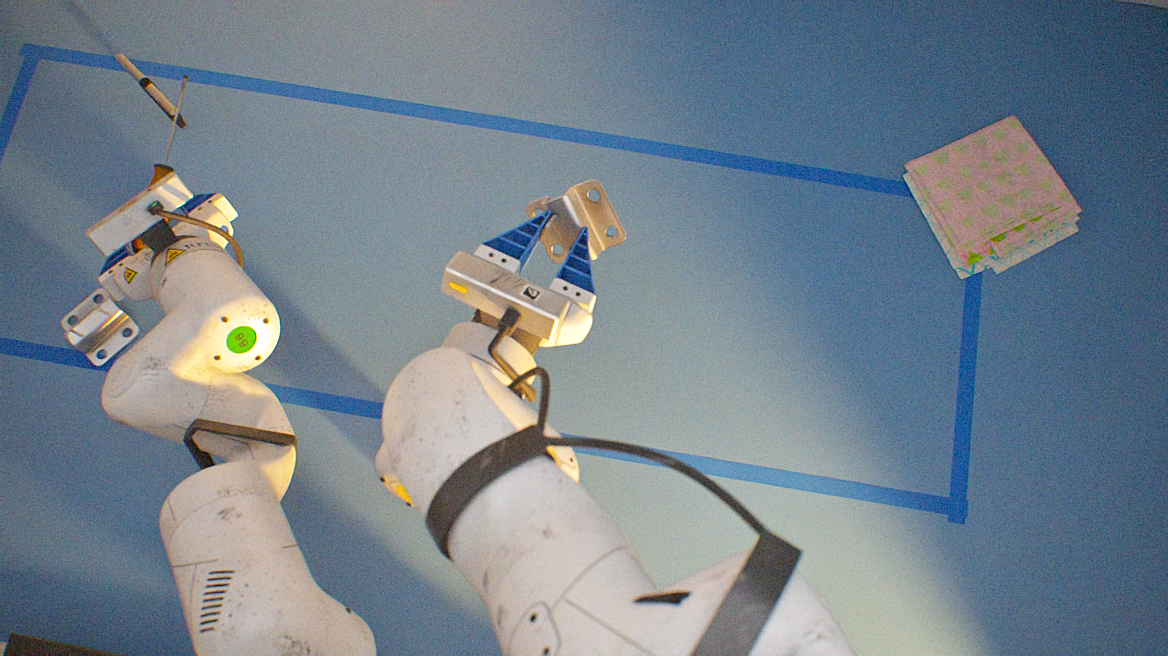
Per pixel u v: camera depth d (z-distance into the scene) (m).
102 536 1.035
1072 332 1.079
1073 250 1.106
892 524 1.025
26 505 1.046
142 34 1.204
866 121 1.154
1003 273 1.100
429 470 0.551
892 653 0.990
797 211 1.124
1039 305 1.089
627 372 1.075
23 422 1.071
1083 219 1.116
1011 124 1.134
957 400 1.060
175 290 0.818
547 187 1.138
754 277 1.103
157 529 1.037
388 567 1.022
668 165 1.143
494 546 0.520
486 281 0.703
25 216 1.139
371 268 1.114
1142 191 1.124
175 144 1.162
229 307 0.783
